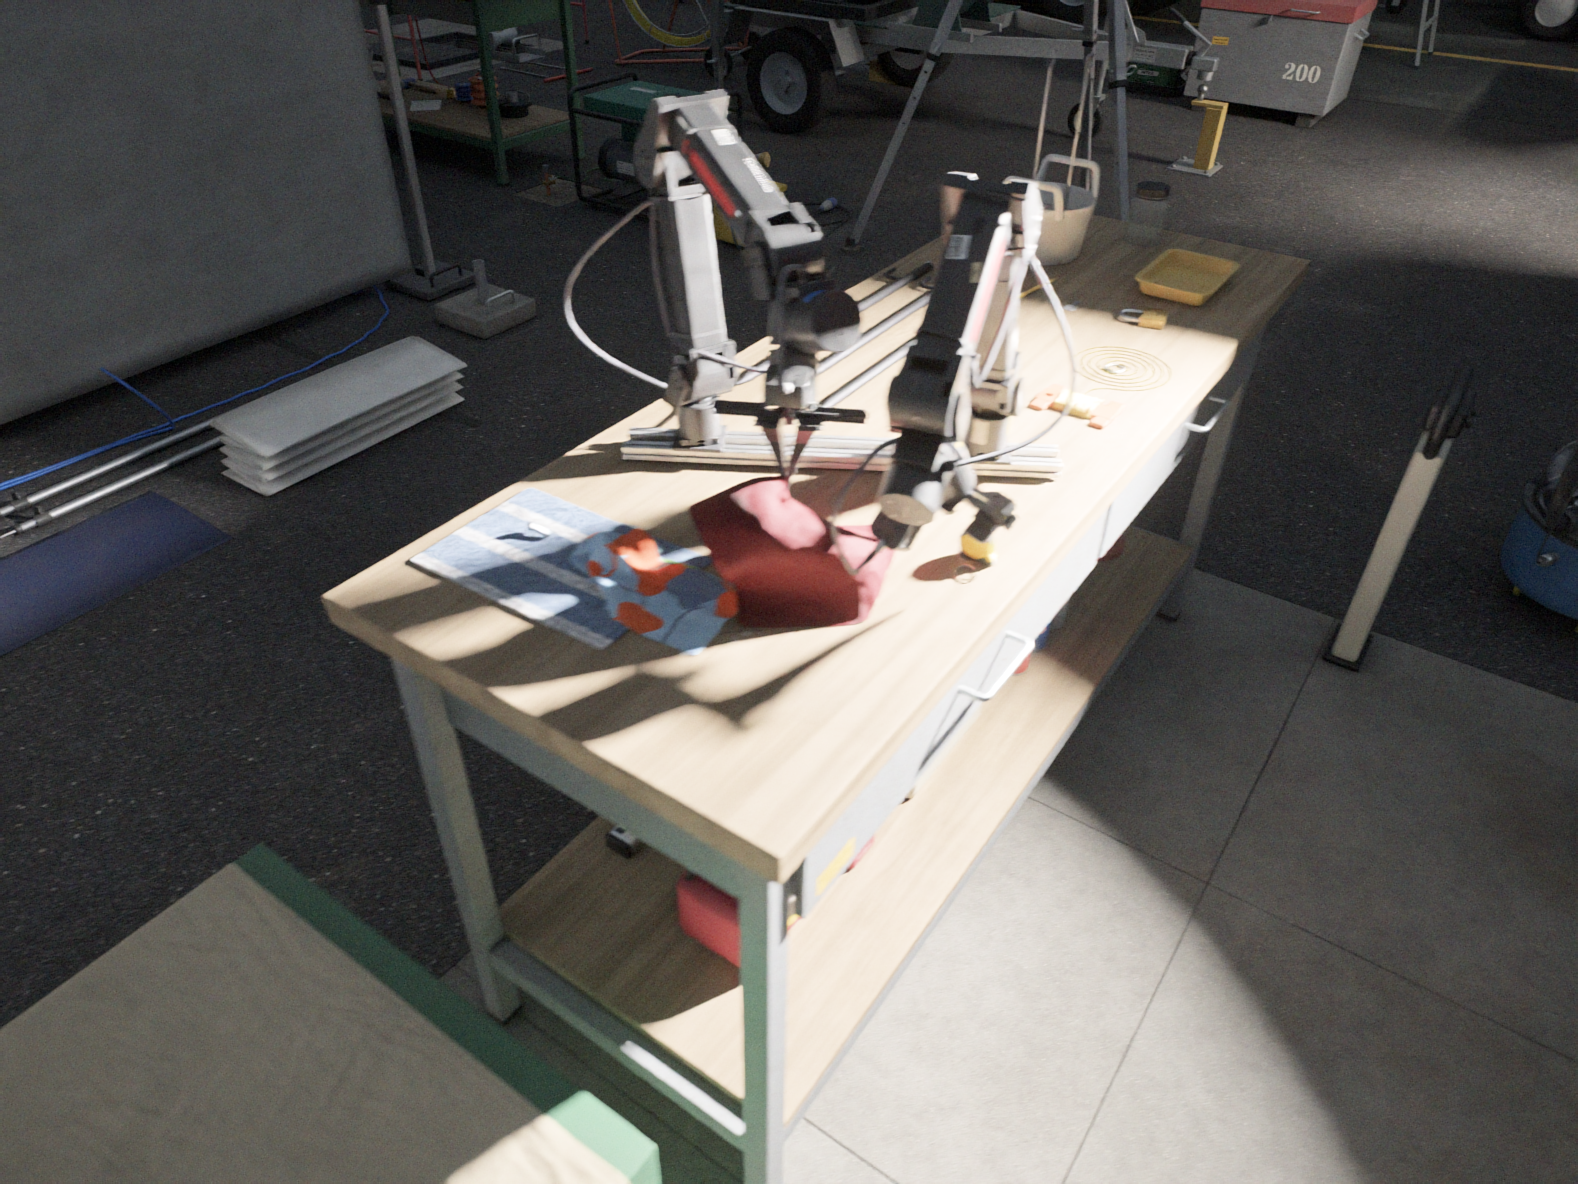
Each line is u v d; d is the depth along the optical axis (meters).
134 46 3.146
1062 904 1.978
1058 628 2.264
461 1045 1.085
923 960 1.884
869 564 1.229
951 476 1.123
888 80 6.973
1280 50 6.072
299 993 1.128
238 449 3.018
